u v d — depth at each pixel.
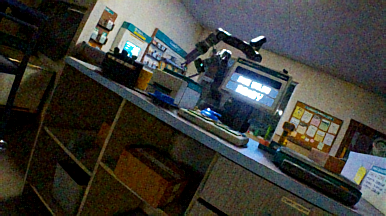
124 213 1.271
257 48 1.860
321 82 5.352
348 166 1.061
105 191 1.014
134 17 4.334
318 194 0.561
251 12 4.269
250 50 1.451
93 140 1.157
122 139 0.971
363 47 3.288
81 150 1.060
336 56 4.172
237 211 0.641
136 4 4.217
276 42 5.147
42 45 2.259
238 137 0.769
